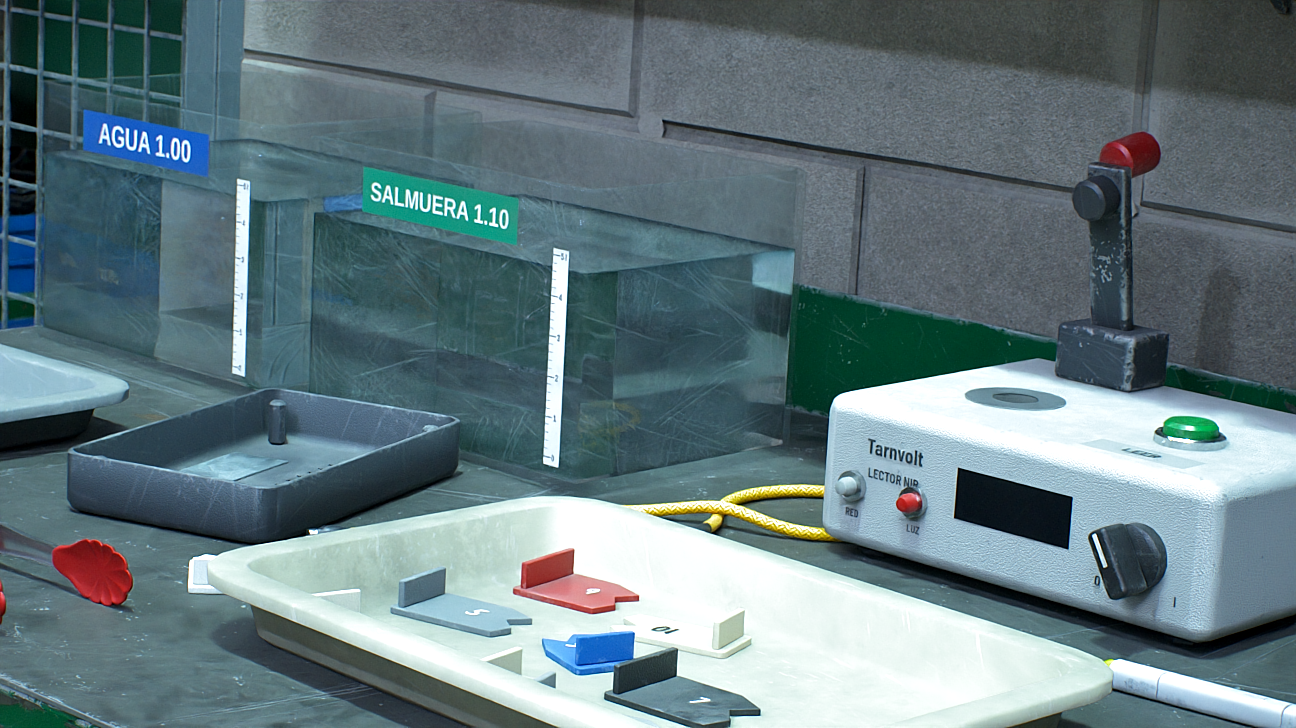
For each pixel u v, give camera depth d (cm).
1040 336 172.1
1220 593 137.1
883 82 180.3
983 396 151.7
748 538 154.8
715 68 189.8
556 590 140.7
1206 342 166.1
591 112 198.9
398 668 124.5
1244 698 128.3
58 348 192.5
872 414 149.6
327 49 216.7
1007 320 175.6
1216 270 165.1
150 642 131.7
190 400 179.6
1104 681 122.1
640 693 126.0
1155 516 138.0
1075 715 128.6
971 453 145.2
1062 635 140.4
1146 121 167.9
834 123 183.4
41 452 164.8
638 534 142.9
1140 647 139.2
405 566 139.4
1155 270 167.9
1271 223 162.5
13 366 174.8
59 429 166.9
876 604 132.1
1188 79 164.9
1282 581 140.9
